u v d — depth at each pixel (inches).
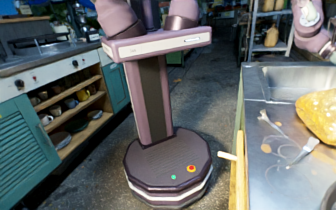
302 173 11.93
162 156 45.02
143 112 43.98
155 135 48.58
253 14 80.56
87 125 61.53
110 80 63.40
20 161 37.79
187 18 29.40
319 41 21.21
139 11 34.38
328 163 12.40
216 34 312.47
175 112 84.10
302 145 14.20
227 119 74.29
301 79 31.34
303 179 11.53
